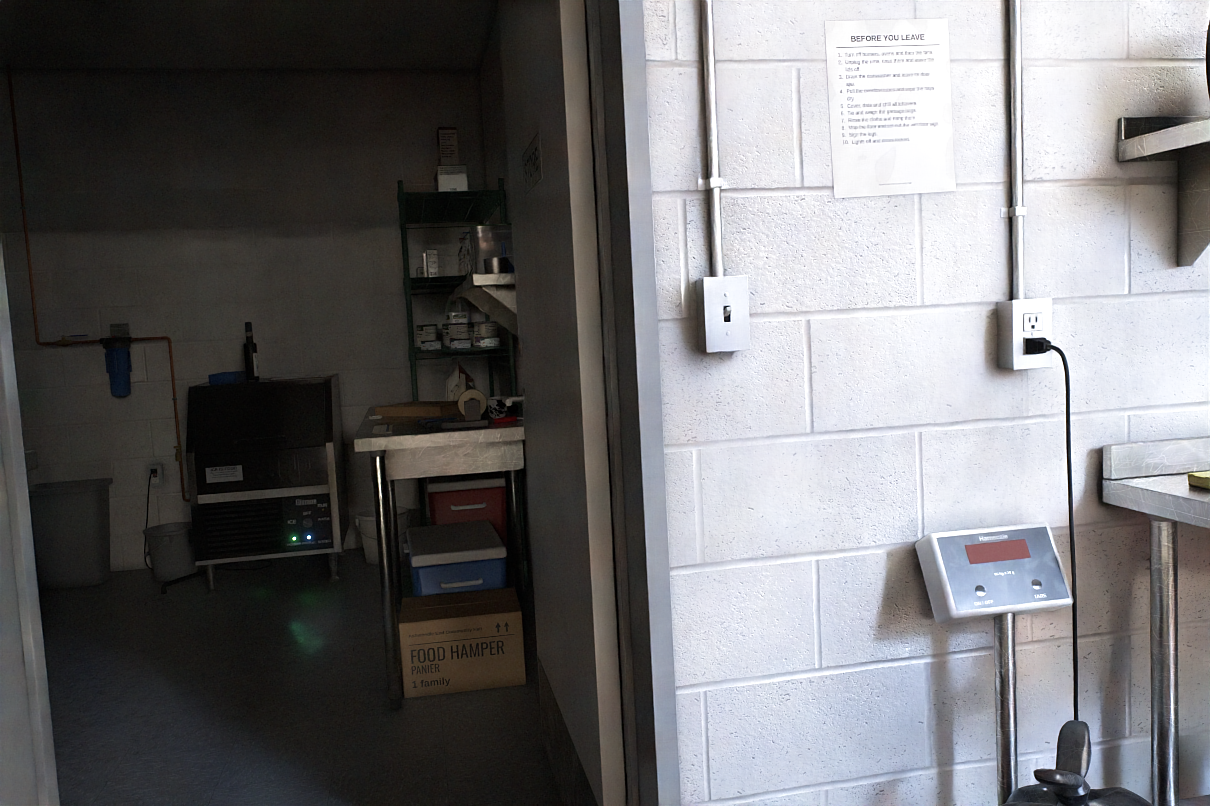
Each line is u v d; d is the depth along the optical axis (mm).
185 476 5188
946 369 1638
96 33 4391
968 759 1702
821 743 1643
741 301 1506
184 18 4243
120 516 5138
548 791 2491
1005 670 1569
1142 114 1676
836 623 1632
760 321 1565
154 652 3774
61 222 4977
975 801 1711
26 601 1496
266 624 4059
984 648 1692
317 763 2725
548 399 2162
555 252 1918
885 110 1580
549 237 1982
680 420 1551
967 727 1697
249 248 5167
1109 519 1723
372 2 4155
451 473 3350
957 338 1638
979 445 1661
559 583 2190
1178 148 1691
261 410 4641
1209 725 1798
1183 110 1691
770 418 1581
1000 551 1581
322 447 4614
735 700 1606
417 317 5369
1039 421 1681
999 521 1680
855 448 1615
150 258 5073
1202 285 1726
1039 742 1729
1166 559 1632
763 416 1579
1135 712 1764
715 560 1581
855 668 1646
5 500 1473
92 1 3763
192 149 5075
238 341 5190
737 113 1532
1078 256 1672
